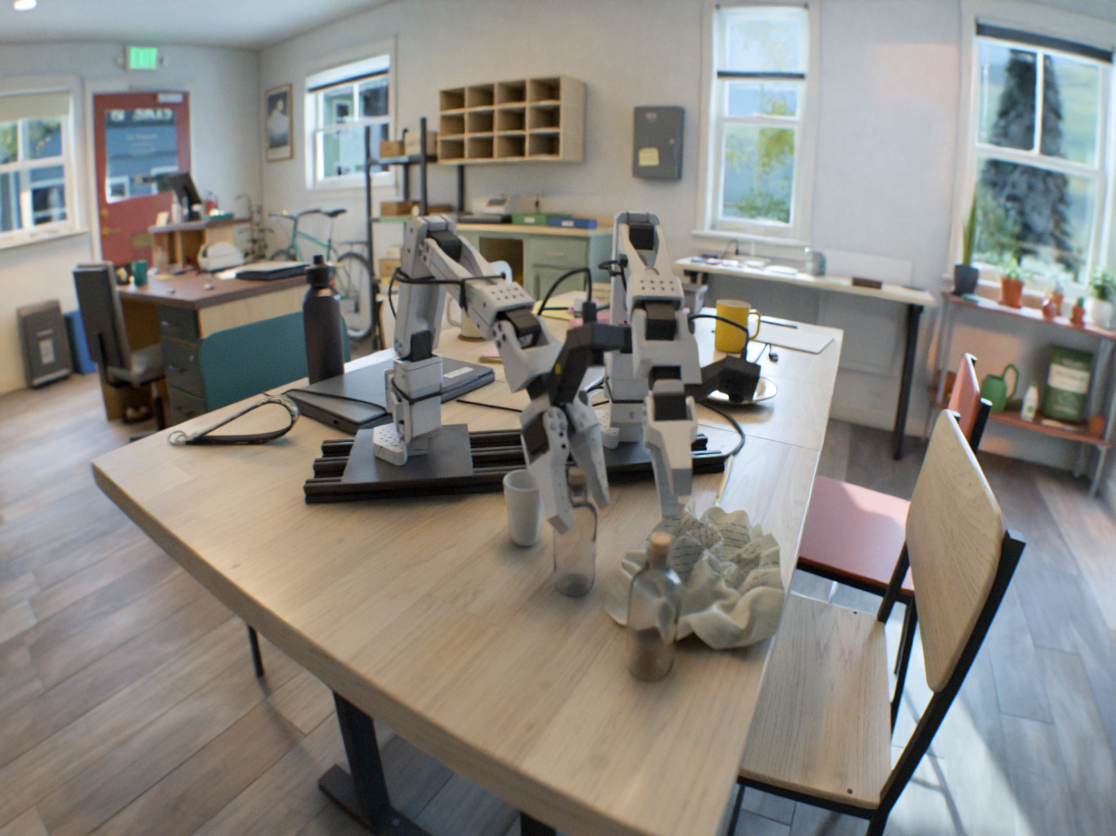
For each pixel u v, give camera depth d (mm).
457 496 679
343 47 4432
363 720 955
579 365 496
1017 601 1651
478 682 416
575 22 3442
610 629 476
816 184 3011
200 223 2658
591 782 340
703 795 329
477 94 3700
